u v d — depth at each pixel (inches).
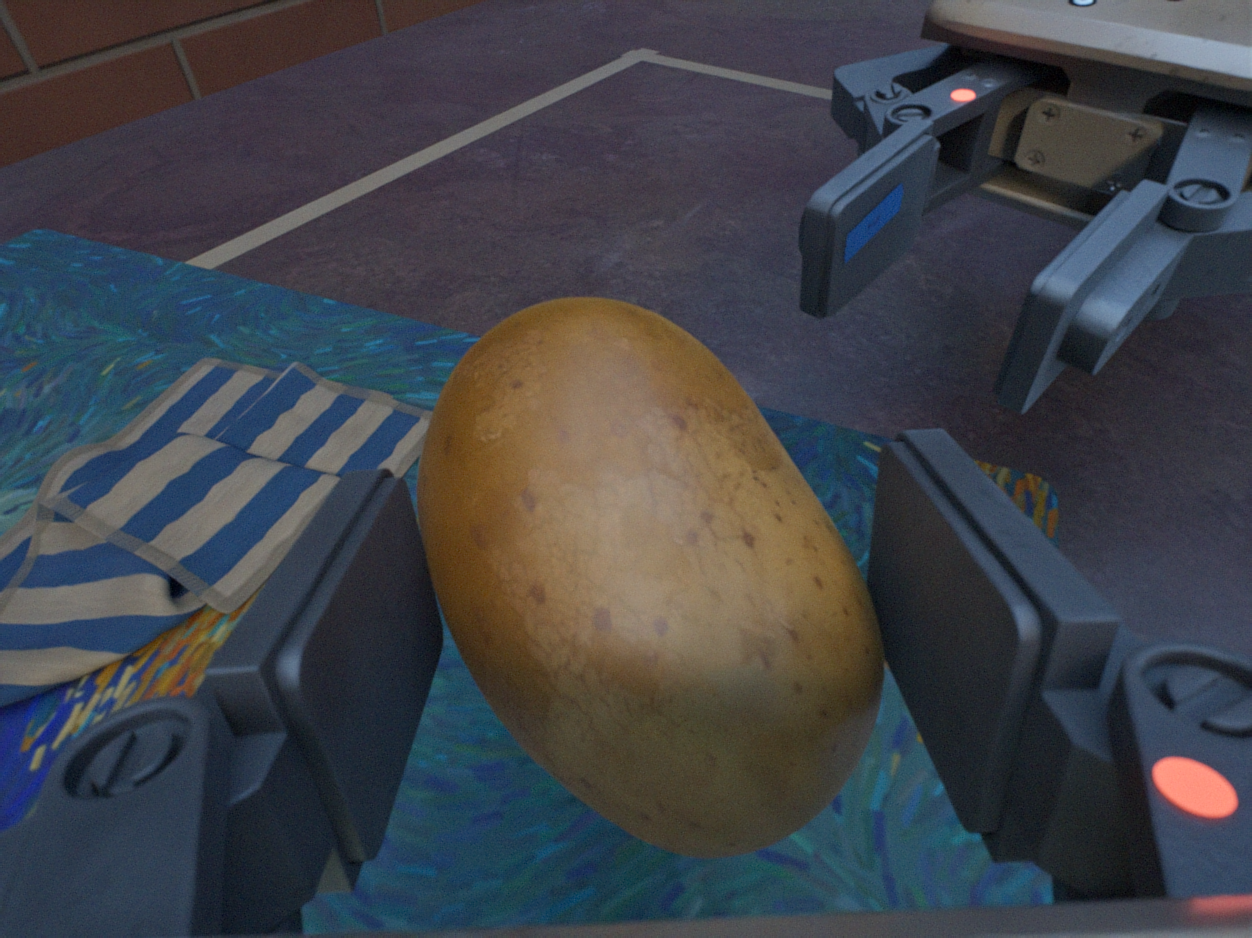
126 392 12.78
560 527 3.28
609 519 3.25
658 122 21.18
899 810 7.64
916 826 7.53
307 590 2.80
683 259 15.79
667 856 7.38
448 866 7.36
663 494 3.31
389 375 12.95
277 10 27.20
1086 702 2.38
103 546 9.62
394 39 27.46
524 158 19.62
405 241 16.60
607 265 15.68
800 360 13.25
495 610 3.42
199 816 2.02
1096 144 6.71
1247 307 14.15
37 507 10.71
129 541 9.38
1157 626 9.27
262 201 18.19
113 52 23.45
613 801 3.39
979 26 6.68
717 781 3.12
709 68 24.34
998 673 2.56
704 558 3.20
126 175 19.50
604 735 3.19
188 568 9.36
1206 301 14.32
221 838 2.14
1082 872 2.40
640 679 3.10
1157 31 5.83
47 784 2.17
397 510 3.64
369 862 7.40
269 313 14.41
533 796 7.83
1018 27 6.47
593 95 22.82
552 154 19.76
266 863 2.47
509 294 14.97
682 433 3.52
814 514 3.80
